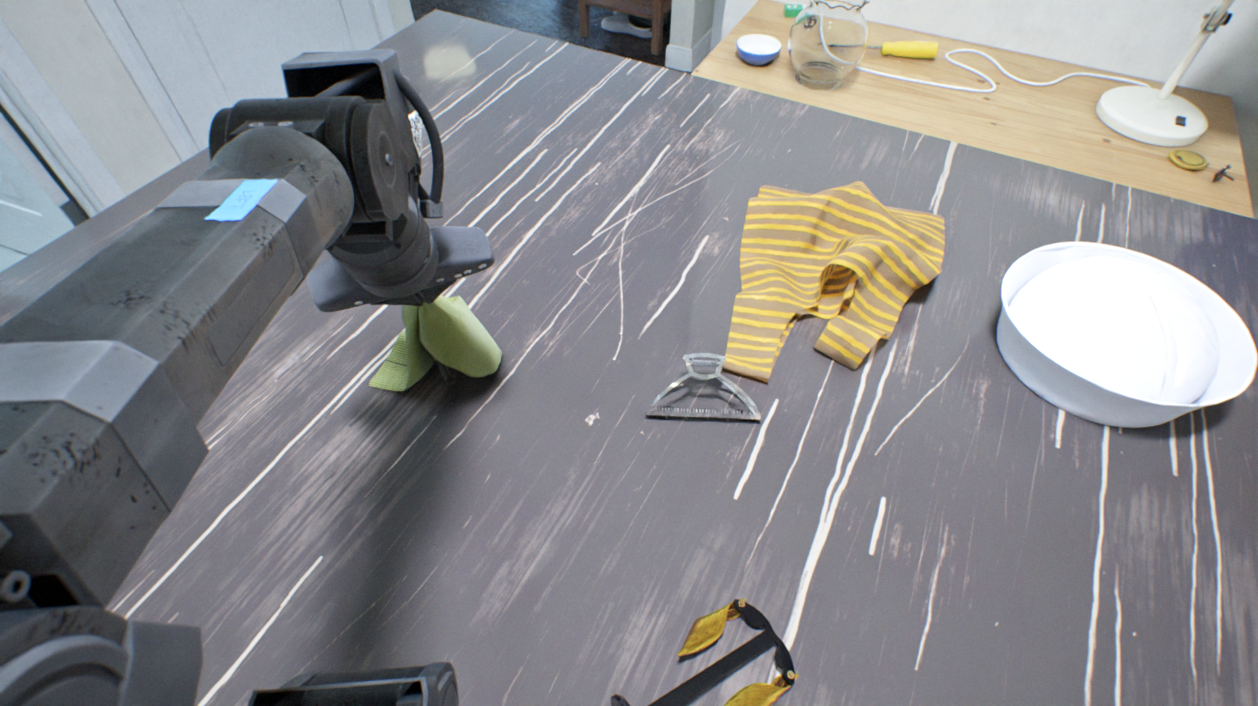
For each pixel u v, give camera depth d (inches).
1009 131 43.30
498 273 30.18
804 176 35.38
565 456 24.01
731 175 35.34
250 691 18.87
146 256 7.80
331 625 20.07
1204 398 25.00
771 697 18.61
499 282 29.80
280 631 19.94
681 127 38.32
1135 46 47.28
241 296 8.03
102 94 63.19
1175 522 22.67
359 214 12.30
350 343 27.34
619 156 36.34
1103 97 44.79
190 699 5.55
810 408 25.55
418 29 45.93
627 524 22.33
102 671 4.68
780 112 39.54
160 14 65.38
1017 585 21.17
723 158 36.36
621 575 21.20
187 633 5.65
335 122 11.54
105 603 5.63
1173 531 22.45
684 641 19.92
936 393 26.10
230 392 25.64
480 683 19.09
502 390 25.89
